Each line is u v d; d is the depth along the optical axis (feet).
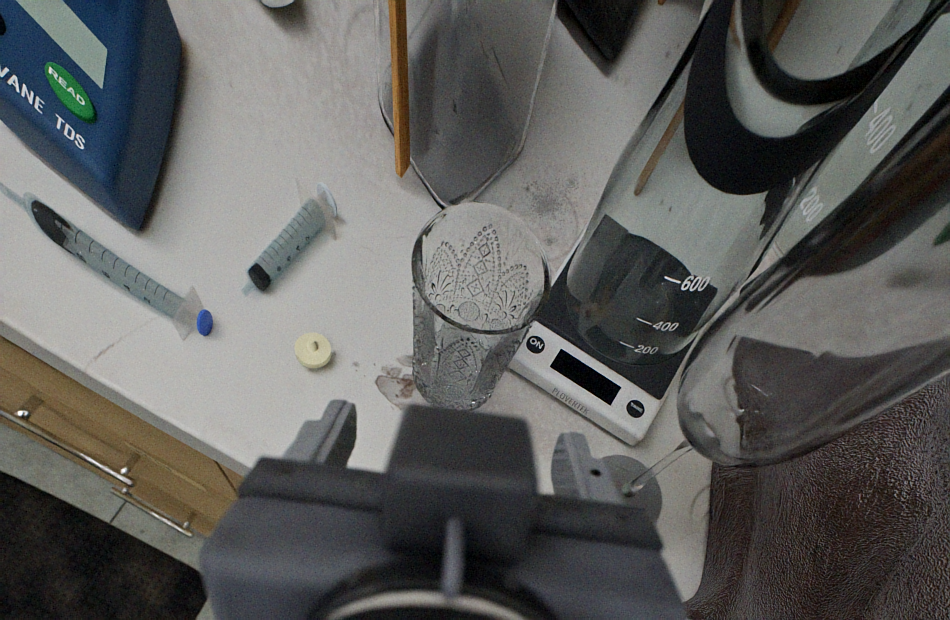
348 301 1.251
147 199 1.189
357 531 0.370
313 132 1.297
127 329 1.164
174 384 1.160
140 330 1.168
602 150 1.406
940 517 1.352
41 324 1.140
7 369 1.942
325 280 1.251
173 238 1.210
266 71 1.293
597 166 1.401
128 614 3.817
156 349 1.166
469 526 0.332
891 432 1.310
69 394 1.789
